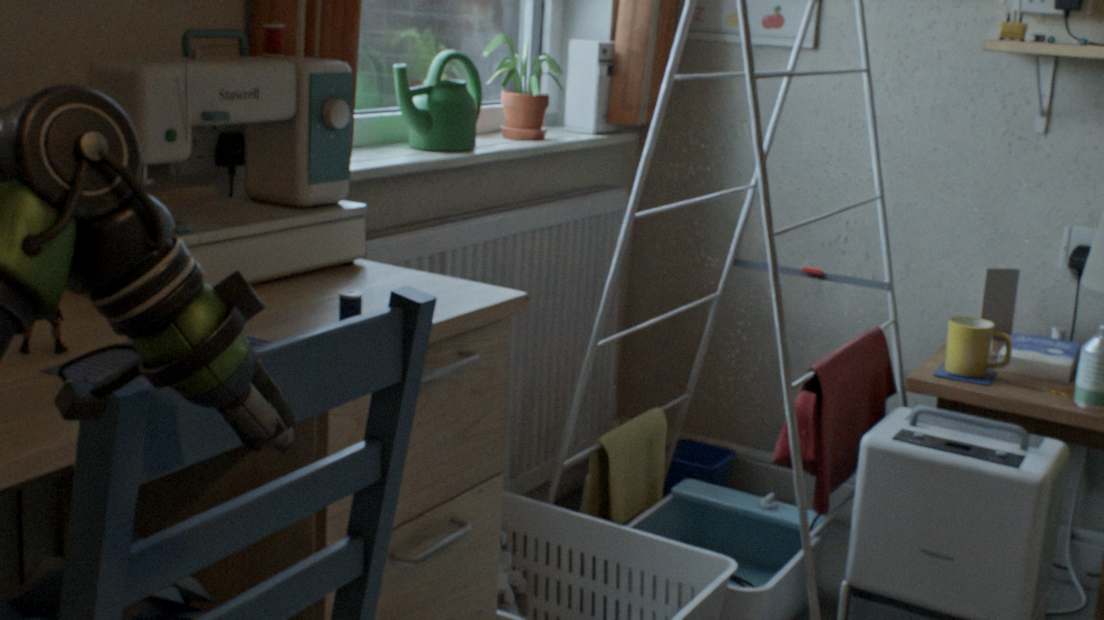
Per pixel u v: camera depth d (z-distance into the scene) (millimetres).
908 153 2657
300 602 1110
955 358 2258
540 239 2470
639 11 2693
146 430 861
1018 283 2584
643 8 2692
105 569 856
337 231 1723
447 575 1653
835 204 2757
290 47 1790
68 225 632
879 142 2685
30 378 1203
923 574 2004
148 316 689
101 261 665
